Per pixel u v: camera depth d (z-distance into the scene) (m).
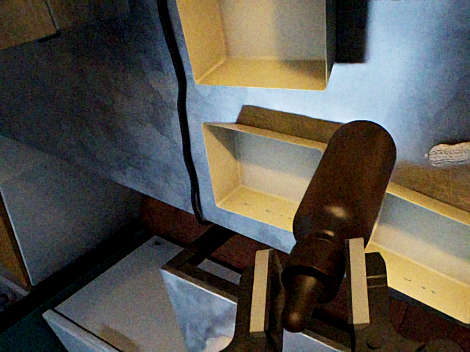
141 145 0.550
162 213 2.215
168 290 0.870
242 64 0.375
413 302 0.466
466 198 0.351
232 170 0.473
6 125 0.724
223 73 0.377
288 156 0.425
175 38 0.406
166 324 1.893
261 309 0.131
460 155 0.315
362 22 0.305
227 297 0.759
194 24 0.355
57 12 0.346
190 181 0.530
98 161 0.636
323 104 0.366
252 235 0.547
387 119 0.343
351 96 0.347
